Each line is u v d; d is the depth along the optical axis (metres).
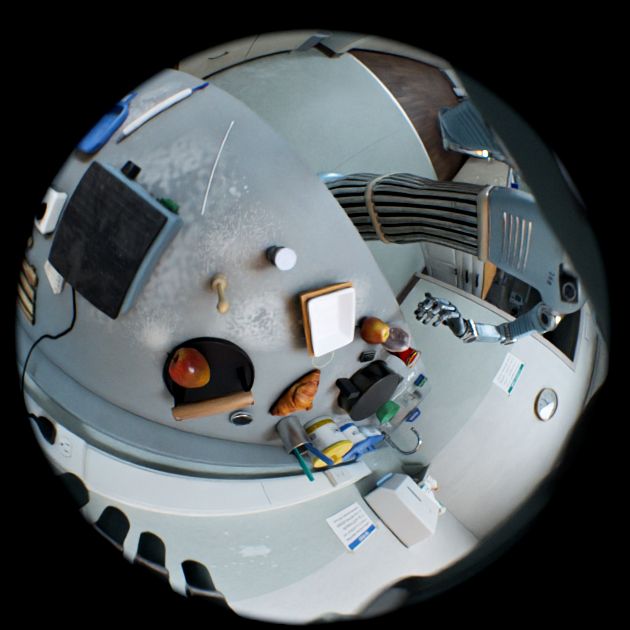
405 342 0.424
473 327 0.481
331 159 0.925
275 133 0.160
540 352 0.690
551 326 0.212
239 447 0.409
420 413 1.242
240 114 0.119
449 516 0.549
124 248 0.095
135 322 0.191
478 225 0.295
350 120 0.768
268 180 0.199
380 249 1.499
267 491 0.320
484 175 1.037
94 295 0.089
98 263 0.081
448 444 0.967
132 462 0.159
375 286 0.391
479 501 0.507
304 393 0.381
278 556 0.163
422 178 0.432
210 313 0.253
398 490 0.472
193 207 0.172
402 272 1.782
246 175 0.182
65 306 0.093
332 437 0.474
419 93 0.593
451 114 0.055
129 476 0.119
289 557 0.170
